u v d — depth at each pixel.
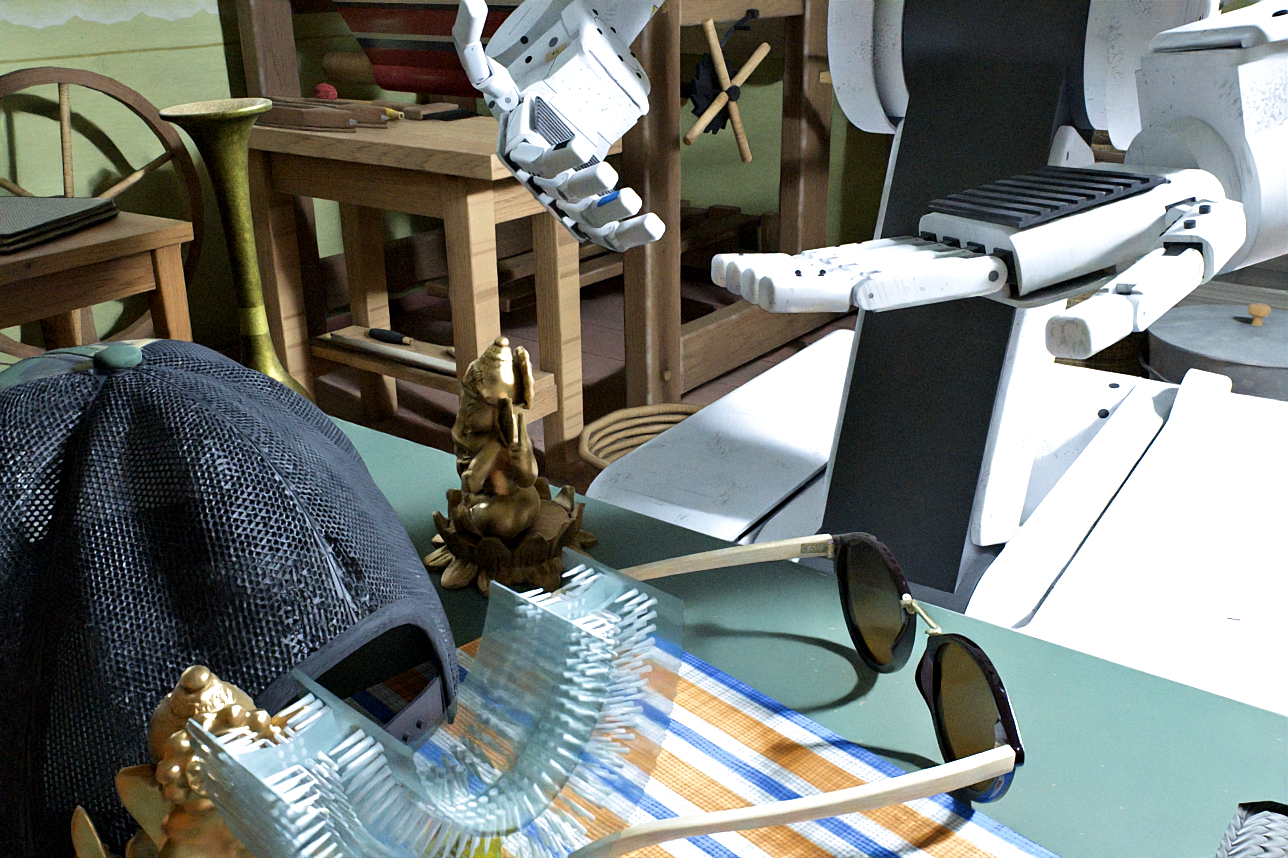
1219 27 0.442
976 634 0.473
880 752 0.405
